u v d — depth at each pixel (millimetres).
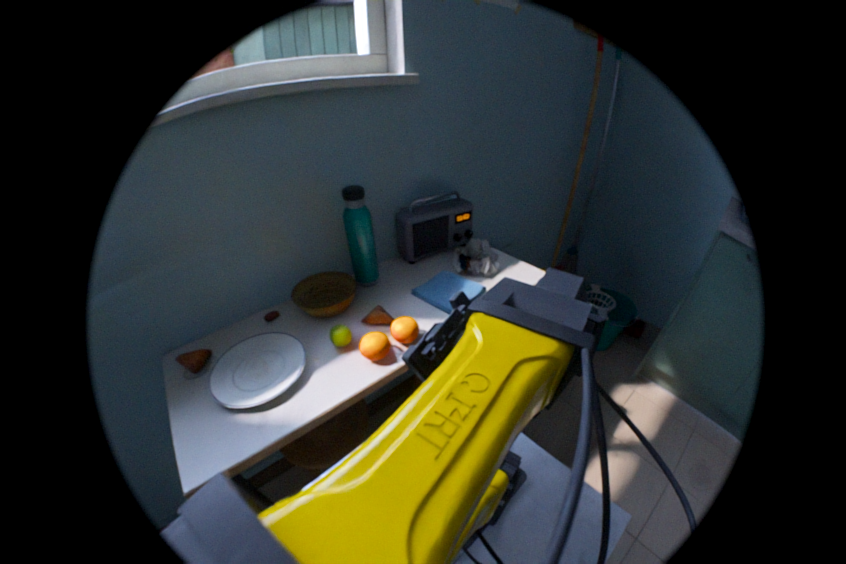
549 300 199
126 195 452
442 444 109
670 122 1242
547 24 838
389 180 819
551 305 195
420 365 331
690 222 1396
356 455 107
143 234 511
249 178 596
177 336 655
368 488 94
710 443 1168
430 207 885
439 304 755
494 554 242
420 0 584
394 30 628
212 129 502
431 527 87
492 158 1028
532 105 1011
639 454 1174
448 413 121
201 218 573
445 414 120
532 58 890
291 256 752
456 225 928
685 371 1231
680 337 1196
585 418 113
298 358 620
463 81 790
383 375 599
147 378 646
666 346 1264
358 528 84
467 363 146
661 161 1377
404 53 649
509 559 340
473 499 99
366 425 842
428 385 136
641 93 1277
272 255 718
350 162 722
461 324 341
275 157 607
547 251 1686
